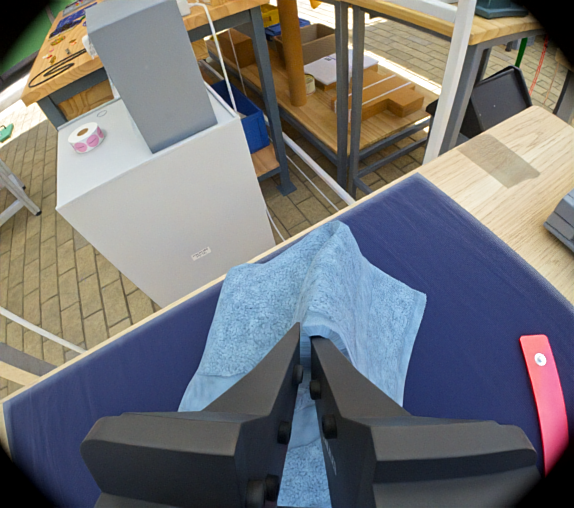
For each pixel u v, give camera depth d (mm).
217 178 627
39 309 1183
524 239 272
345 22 752
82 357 271
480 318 237
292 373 95
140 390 245
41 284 1260
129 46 402
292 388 97
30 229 1496
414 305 245
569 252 256
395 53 1984
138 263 677
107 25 367
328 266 154
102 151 580
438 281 262
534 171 318
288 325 201
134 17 378
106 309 1134
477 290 251
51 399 249
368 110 1251
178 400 237
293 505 181
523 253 264
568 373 199
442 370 221
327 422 71
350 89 1440
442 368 222
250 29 824
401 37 2134
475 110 829
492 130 366
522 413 193
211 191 642
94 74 692
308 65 1544
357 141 1001
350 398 72
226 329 206
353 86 850
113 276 1221
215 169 609
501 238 277
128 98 452
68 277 1257
